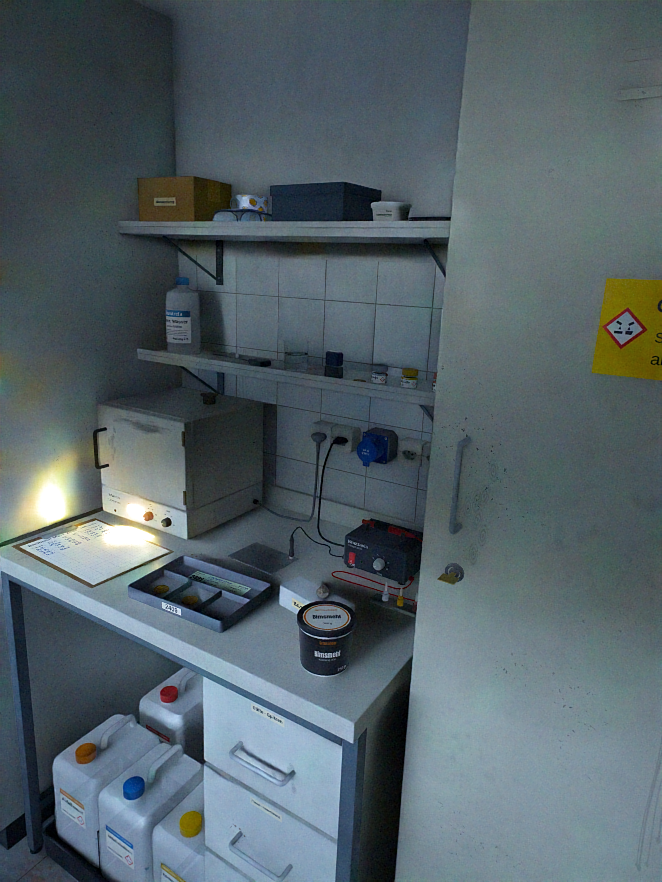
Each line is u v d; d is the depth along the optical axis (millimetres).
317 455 1619
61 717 1742
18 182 1380
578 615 880
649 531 806
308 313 1612
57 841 1689
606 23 721
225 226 1398
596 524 840
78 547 1474
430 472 959
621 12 711
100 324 1621
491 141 812
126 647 1906
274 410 1740
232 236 1445
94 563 1400
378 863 1255
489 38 790
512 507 899
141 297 1719
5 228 1373
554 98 764
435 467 952
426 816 1104
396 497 1583
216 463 1558
